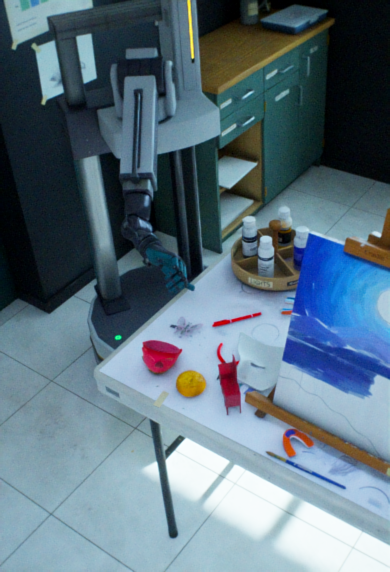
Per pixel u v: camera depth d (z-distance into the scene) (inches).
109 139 83.01
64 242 118.16
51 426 100.49
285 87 128.76
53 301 120.17
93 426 100.07
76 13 82.13
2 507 89.90
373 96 139.02
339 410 55.31
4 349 114.11
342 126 147.43
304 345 55.74
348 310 52.43
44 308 120.37
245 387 64.92
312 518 86.08
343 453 58.26
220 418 62.10
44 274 116.70
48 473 93.89
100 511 88.71
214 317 72.98
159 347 65.80
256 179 135.09
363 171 149.99
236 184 139.03
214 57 120.00
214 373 66.59
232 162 131.37
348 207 141.69
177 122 81.26
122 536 85.66
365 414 53.92
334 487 55.64
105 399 104.09
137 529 86.34
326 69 140.41
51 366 110.32
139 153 75.11
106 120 82.97
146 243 71.97
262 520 86.33
